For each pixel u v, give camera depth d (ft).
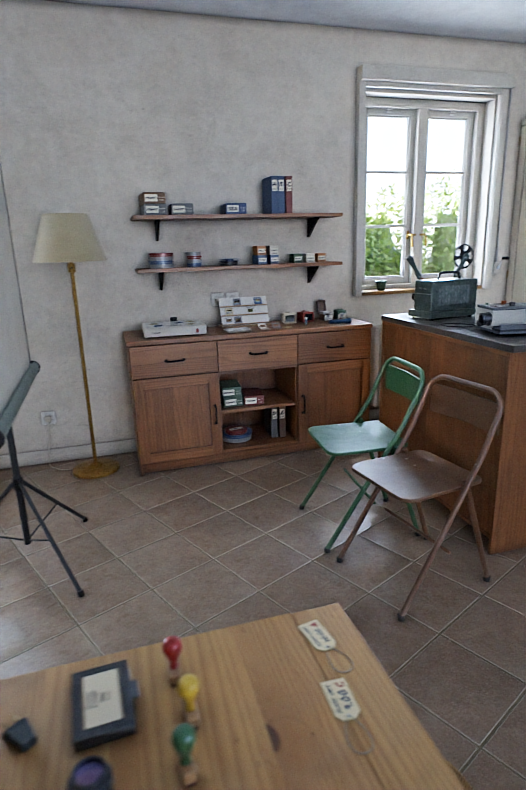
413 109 12.042
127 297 10.851
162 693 2.183
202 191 10.751
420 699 5.173
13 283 7.663
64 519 8.835
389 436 7.961
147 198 9.802
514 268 13.089
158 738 1.983
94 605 6.679
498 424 6.212
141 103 10.035
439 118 12.336
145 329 9.897
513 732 4.800
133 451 11.672
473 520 6.538
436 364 8.275
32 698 2.177
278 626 2.546
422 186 12.453
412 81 11.148
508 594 6.655
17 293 7.922
